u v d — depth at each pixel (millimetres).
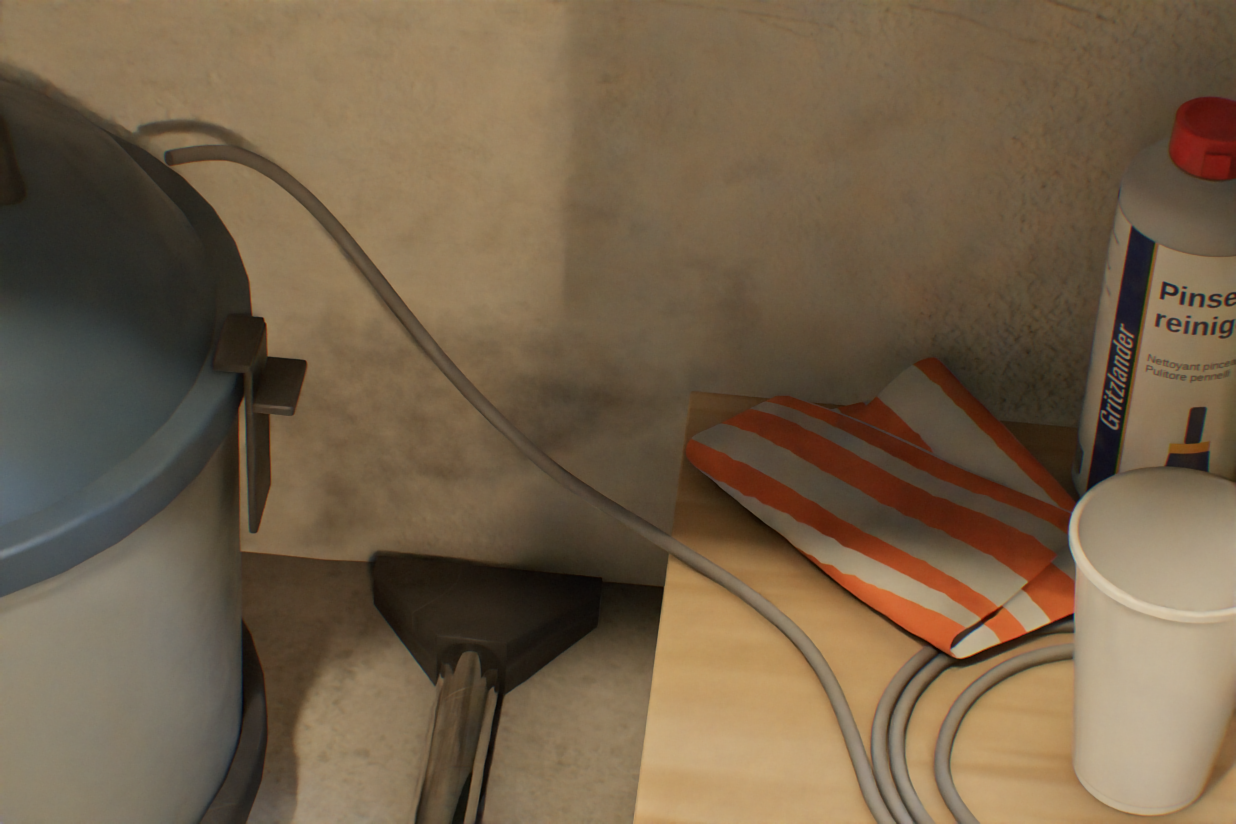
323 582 1830
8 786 1414
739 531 1633
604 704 1767
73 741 1422
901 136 1654
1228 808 1503
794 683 1553
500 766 1728
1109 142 1641
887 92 1639
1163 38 1603
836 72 1637
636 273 1722
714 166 1676
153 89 1678
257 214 1722
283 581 1829
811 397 1758
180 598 1442
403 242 1718
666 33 1631
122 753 1451
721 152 1671
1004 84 1627
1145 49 1608
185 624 1455
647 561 1832
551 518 1823
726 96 1653
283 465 1815
